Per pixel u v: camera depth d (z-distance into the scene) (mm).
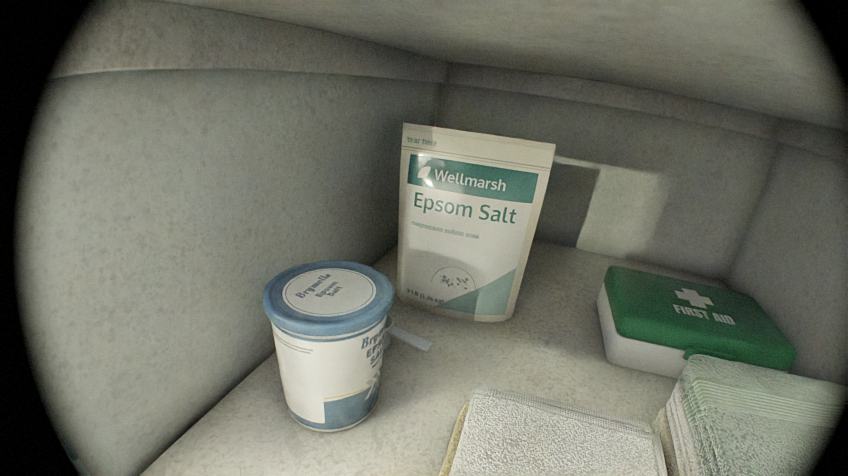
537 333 514
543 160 451
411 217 494
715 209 709
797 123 537
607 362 471
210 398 346
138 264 250
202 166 287
